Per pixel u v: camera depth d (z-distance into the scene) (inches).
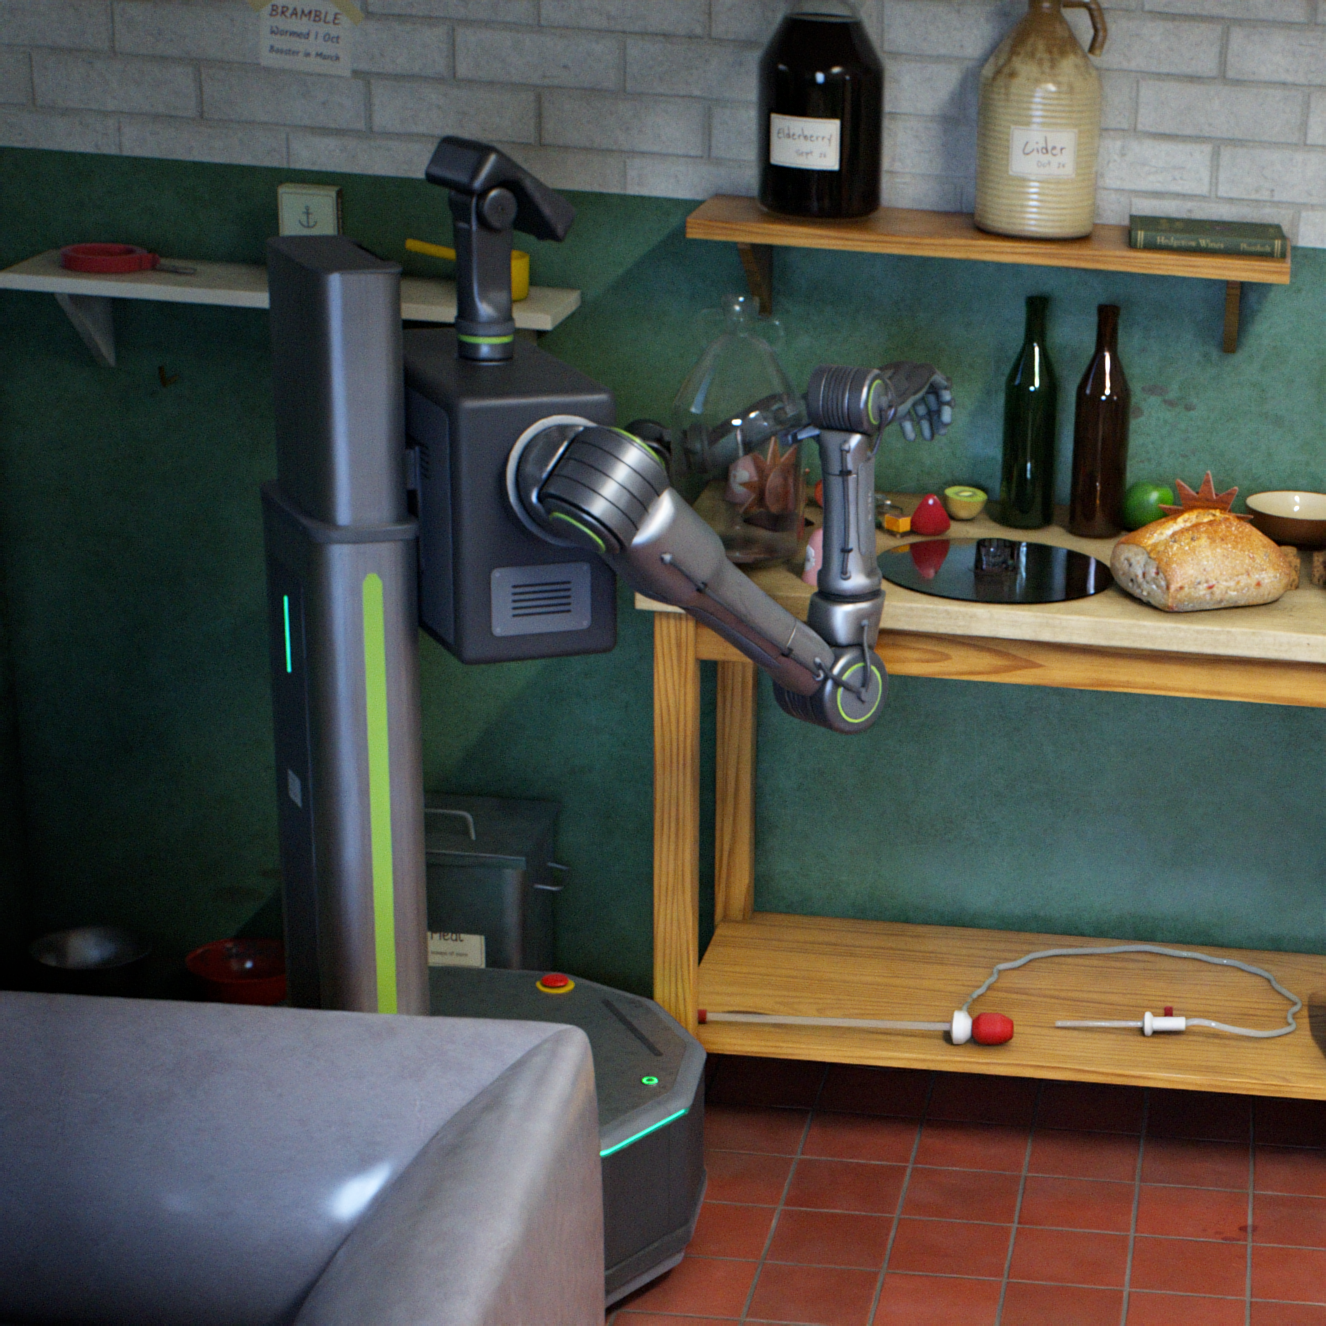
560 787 176.43
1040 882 177.81
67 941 177.50
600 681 173.87
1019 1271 153.31
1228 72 159.83
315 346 128.18
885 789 175.87
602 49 160.35
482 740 175.46
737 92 160.99
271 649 138.56
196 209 164.22
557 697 174.32
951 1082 173.34
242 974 178.34
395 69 161.07
